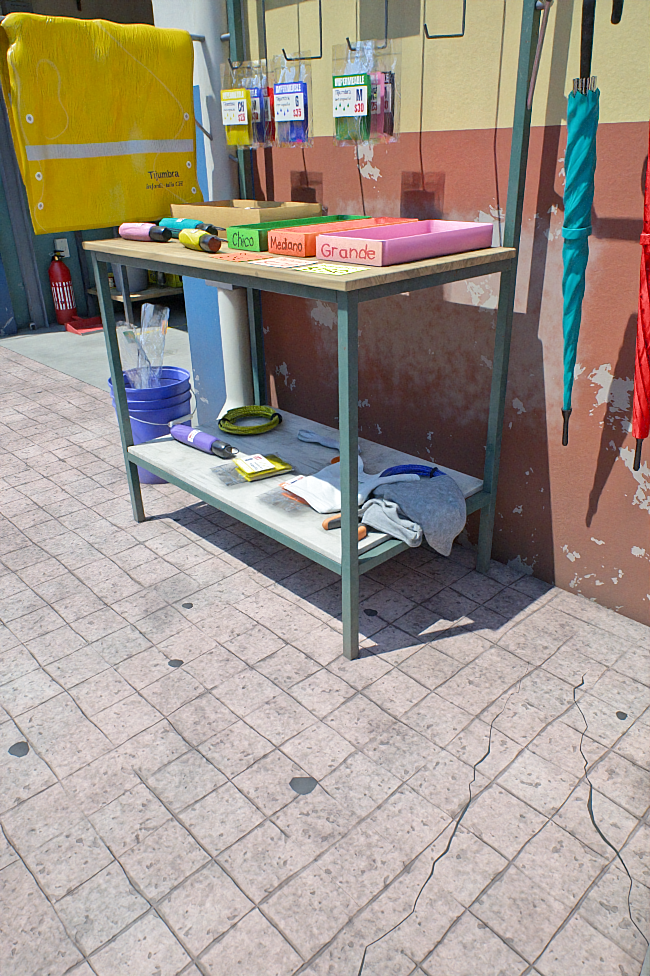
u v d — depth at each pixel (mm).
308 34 1727
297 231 1472
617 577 1580
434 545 1527
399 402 1898
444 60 1488
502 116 1434
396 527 1477
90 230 4573
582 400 1505
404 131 1615
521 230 1483
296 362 2160
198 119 2133
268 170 1982
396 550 1472
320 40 1606
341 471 1306
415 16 1504
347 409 1239
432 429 1842
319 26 1596
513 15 1354
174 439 1999
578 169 1179
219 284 2129
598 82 1281
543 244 1457
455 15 1438
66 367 3605
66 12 4092
